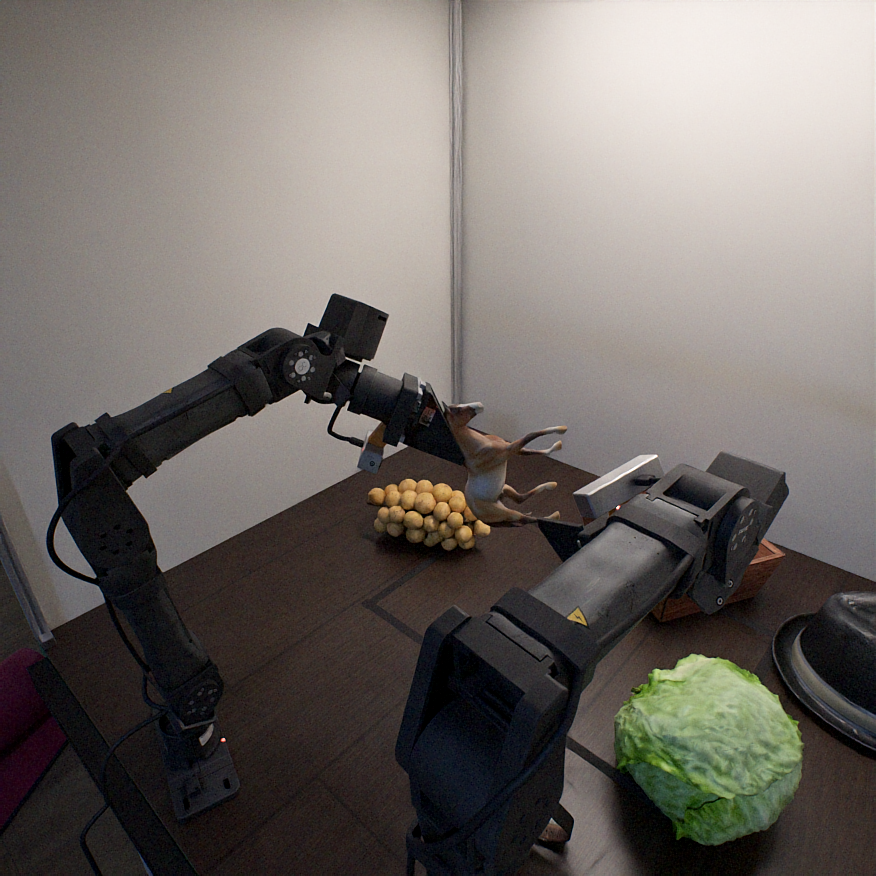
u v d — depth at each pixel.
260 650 0.960
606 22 1.043
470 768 0.351
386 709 0.861
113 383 0.957
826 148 0.901
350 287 1.246
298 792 0.758
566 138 1.164
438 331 1.488
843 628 0.832
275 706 0.869
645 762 0.677
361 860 0.687
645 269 1.151
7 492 0.893
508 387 1.485
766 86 0.923
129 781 0.777
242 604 1.051
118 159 0.867
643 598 0.397
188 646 0.717
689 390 1.178
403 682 0.902
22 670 1.599
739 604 1.030
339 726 0.839
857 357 0.969
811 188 0.931
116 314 0.929
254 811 0.738
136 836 0.717
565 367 1.352
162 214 0.934
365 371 0.739
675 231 1.090
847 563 1.093
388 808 0.738
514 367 1.450
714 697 0.689
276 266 1.106
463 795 0.347
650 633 0.977
